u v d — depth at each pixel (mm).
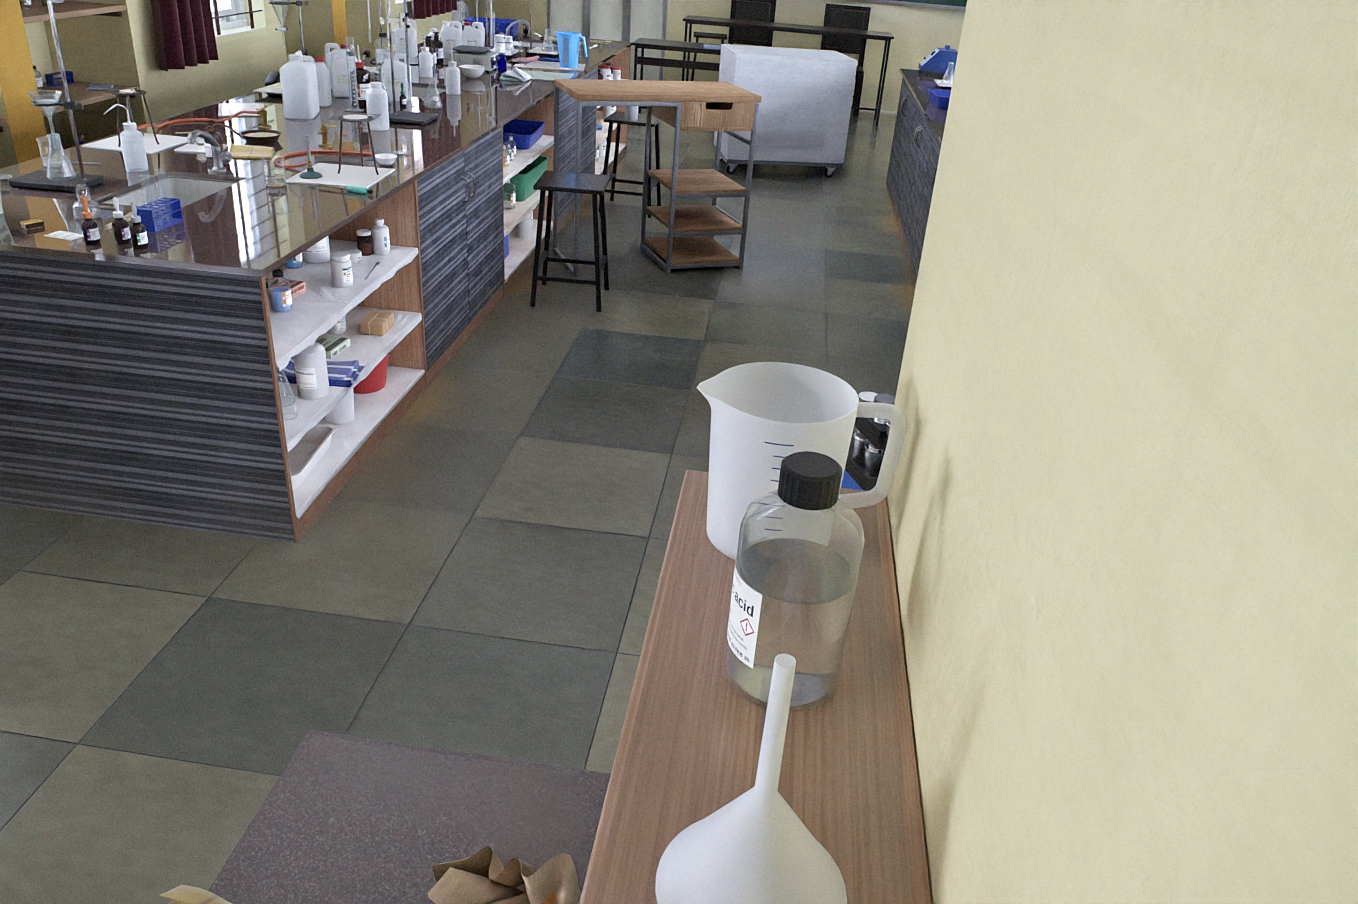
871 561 833
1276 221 252
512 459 3738
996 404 539
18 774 2272
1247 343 261
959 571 583
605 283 5443
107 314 2865
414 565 3105
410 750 1256
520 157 5447
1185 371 298
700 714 661
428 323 4146
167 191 3612
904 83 7648
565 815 1182
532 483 3593
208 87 6580
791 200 7526
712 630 740
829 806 599
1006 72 610
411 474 3591
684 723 653
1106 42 413
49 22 5770
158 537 3140
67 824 2162
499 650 2780
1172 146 328
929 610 661
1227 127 287
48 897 2001
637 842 566
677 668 700
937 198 836
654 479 3678
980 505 549
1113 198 383
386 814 1165
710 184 5767
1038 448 448
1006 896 414
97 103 5963
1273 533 236
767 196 7585
